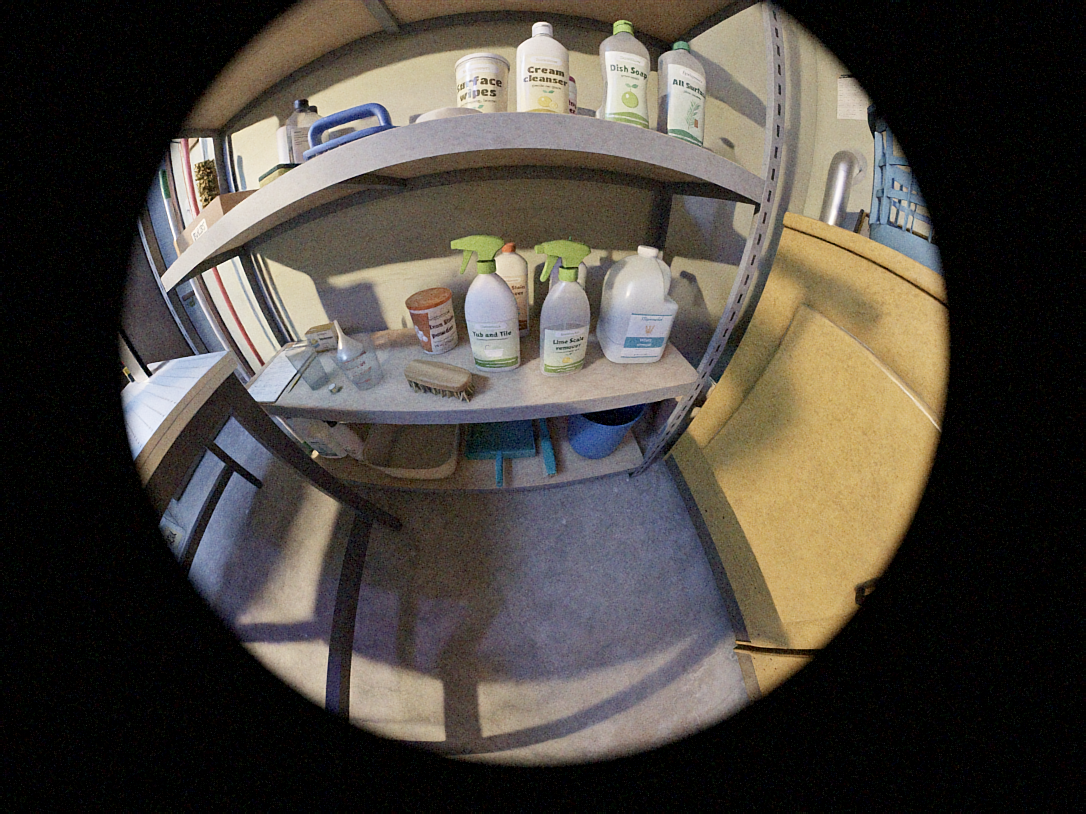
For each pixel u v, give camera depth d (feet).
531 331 1.994
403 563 1.524
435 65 0.839
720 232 1.838
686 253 1.977
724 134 1.204
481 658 0.852
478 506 2.180
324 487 1.039
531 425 2.715
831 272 0.578
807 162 1.147
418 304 1.493
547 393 1.395
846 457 0.421
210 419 0.369
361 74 0.718
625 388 1.411
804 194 1.429
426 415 1.284
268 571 0.810
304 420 1.743
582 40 0.797
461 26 0.650
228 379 0.505
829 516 0.405
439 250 1.755
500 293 1.249
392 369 1.568
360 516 1.359
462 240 1.088
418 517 1.987
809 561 0.393
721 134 1.210
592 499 2.240
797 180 1.337
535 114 0.518
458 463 2.315
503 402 1.336
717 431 1.599
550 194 1.596
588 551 1.754
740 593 0.806
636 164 1.075
